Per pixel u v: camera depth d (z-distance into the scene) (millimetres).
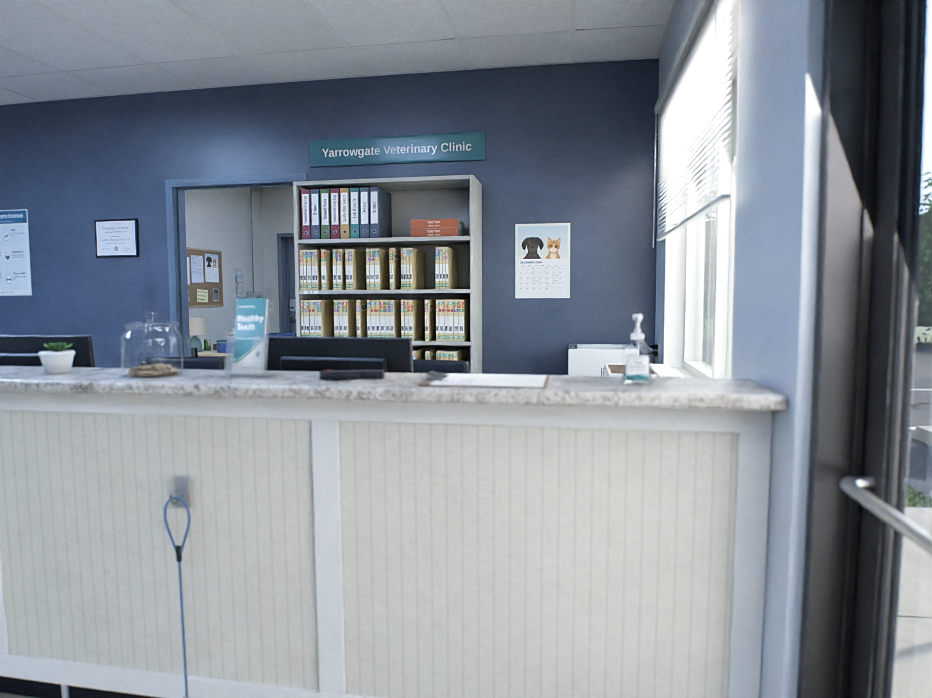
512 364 3993
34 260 4513
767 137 1598
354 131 4042
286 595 1809
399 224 4032
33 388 1746
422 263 3983
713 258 2914
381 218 3793
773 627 1508
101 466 1878
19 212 4501
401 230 4033
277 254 8122
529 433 1653
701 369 3009
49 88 4136
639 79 3729
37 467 1917
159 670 1903
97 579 1913
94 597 1920
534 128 3854
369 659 1782
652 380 1682
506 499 1678
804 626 1388
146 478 1855
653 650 1645
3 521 1955
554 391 1510
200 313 6799
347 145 4040
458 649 1735
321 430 1738
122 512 1879
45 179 4445
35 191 4467
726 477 1579
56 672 1954
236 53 3593
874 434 1269
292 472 1775
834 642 1365
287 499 1784
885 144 1228
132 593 1896
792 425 1401
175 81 4050
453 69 3885
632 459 1614
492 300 3982
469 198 3944
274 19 3150
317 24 3217
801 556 1401
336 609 1774
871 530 1274
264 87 4119
